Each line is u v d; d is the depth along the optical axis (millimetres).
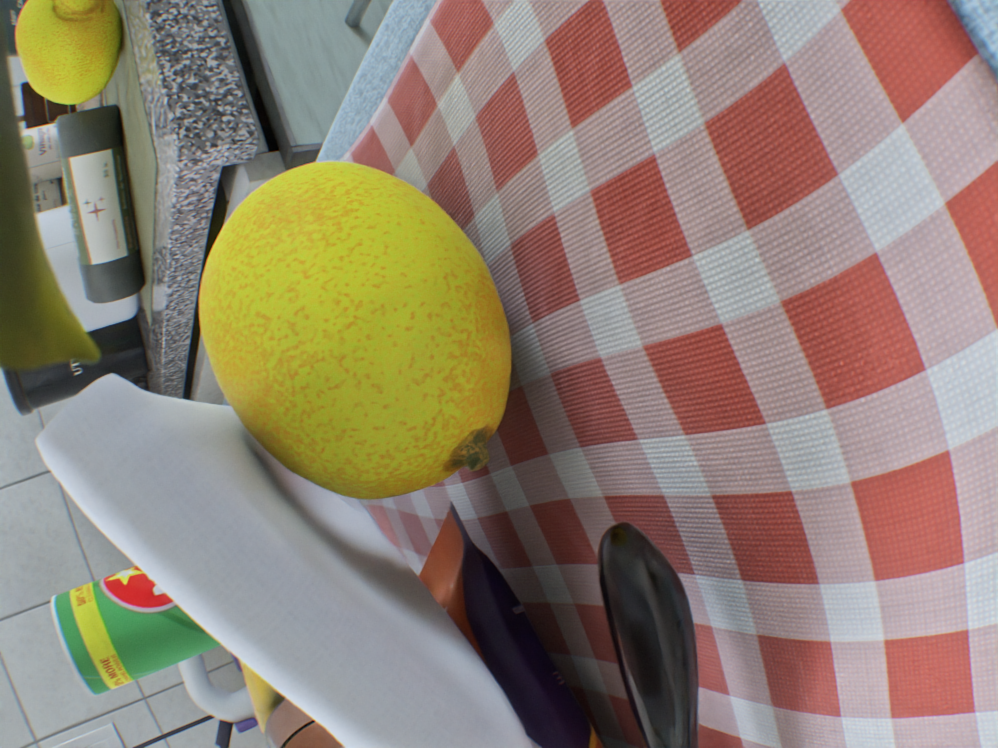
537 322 167
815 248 101
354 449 135
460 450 147
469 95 161
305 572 103
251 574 95
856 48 83
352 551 175
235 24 580
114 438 88
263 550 98
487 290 150
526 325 171
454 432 141
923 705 102
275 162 339
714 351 125
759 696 139
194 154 279
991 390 82
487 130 160
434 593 243
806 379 110
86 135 396
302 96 337
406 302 132
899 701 106
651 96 118
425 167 187
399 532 290
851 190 92
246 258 136
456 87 164
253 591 94
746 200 109
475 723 112
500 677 186
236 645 95
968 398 85
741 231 112
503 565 220
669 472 144
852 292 98
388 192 145
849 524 108
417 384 132
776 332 112
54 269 483
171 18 287
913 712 104
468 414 141
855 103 87
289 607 97
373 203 140
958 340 84
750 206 109
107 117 404
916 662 102
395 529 293
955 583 91
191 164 285
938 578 94
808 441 112
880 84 82
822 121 92
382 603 138
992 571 85
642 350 139
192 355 797
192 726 656
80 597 321
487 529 221
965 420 86
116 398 91
